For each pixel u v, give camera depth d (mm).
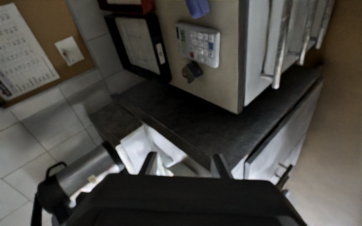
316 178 1412
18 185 897
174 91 957
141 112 869
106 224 77
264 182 103
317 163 1338
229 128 697
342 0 812
